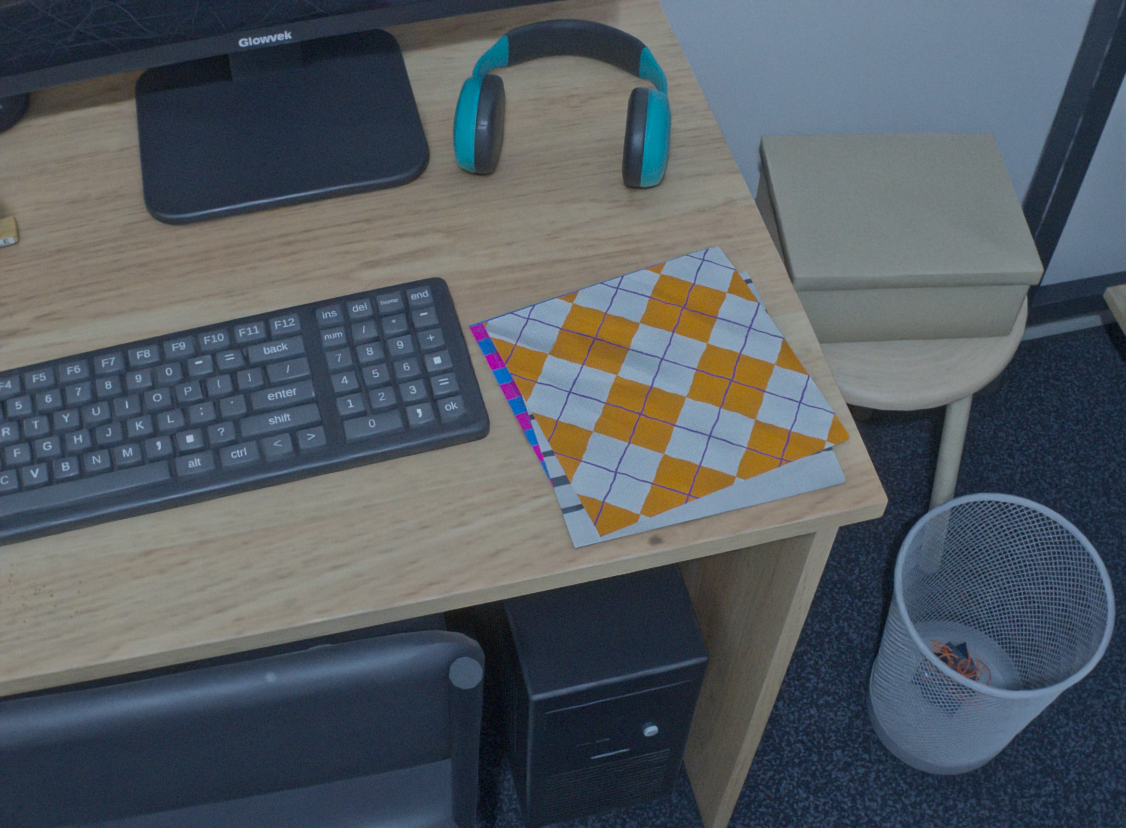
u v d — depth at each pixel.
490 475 0.978
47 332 1.041
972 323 1.409
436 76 1.206
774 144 1.430
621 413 1.004
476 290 1.070
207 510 0.956
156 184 1.112
